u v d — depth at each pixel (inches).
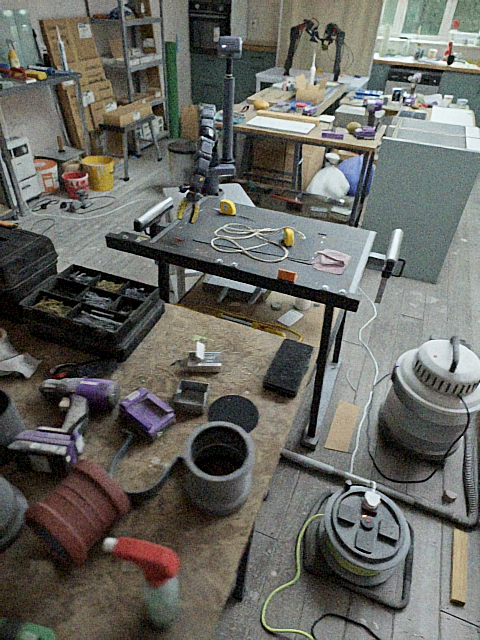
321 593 55.53
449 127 115.24
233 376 44.06
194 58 232.91
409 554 58.93
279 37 208.98
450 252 129.44
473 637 52.45
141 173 169.93
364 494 59.14
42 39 144.10
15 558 29.61
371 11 189.35
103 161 156.19
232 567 29.75
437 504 64.22
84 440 37.29
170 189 90.78
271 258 61.99
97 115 163.99
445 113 132.76
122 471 35.12
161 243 64.07
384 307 105.75
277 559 58.56
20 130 145.58
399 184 105.29
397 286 113.47
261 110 118.64
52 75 134.85
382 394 83.14
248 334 49.38
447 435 66.07
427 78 194.61
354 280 58.21
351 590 55.56
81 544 27.12
